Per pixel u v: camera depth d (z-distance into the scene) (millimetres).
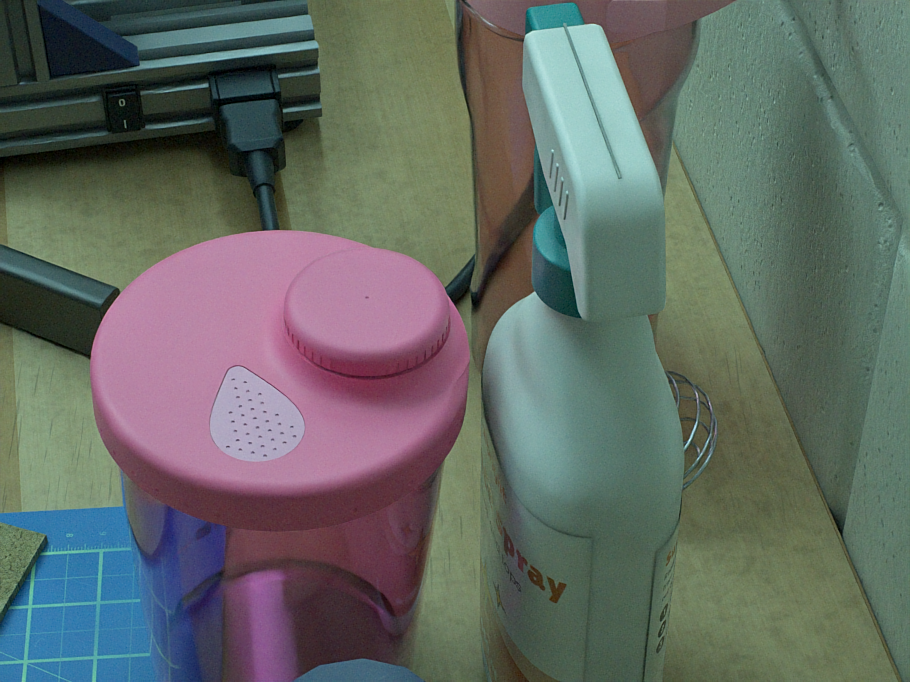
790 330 846
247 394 639
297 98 976
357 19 1054
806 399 837
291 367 644
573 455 627
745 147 873
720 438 852
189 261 679
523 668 699
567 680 687
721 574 802
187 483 616
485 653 751
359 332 636
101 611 785
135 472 629
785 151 819
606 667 683
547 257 606
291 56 952
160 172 971
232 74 952
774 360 874
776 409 863
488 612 727
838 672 769
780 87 814
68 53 930
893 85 692
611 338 623
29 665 768
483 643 753
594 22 712
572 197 573
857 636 781
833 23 742
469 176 968
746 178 878
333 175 969
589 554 641
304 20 966
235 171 929
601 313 580
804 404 841
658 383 639
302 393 640
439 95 1010
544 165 606
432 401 641
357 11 1059
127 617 783
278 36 960
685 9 693
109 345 650
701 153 943
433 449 635
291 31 960
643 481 630
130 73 941
